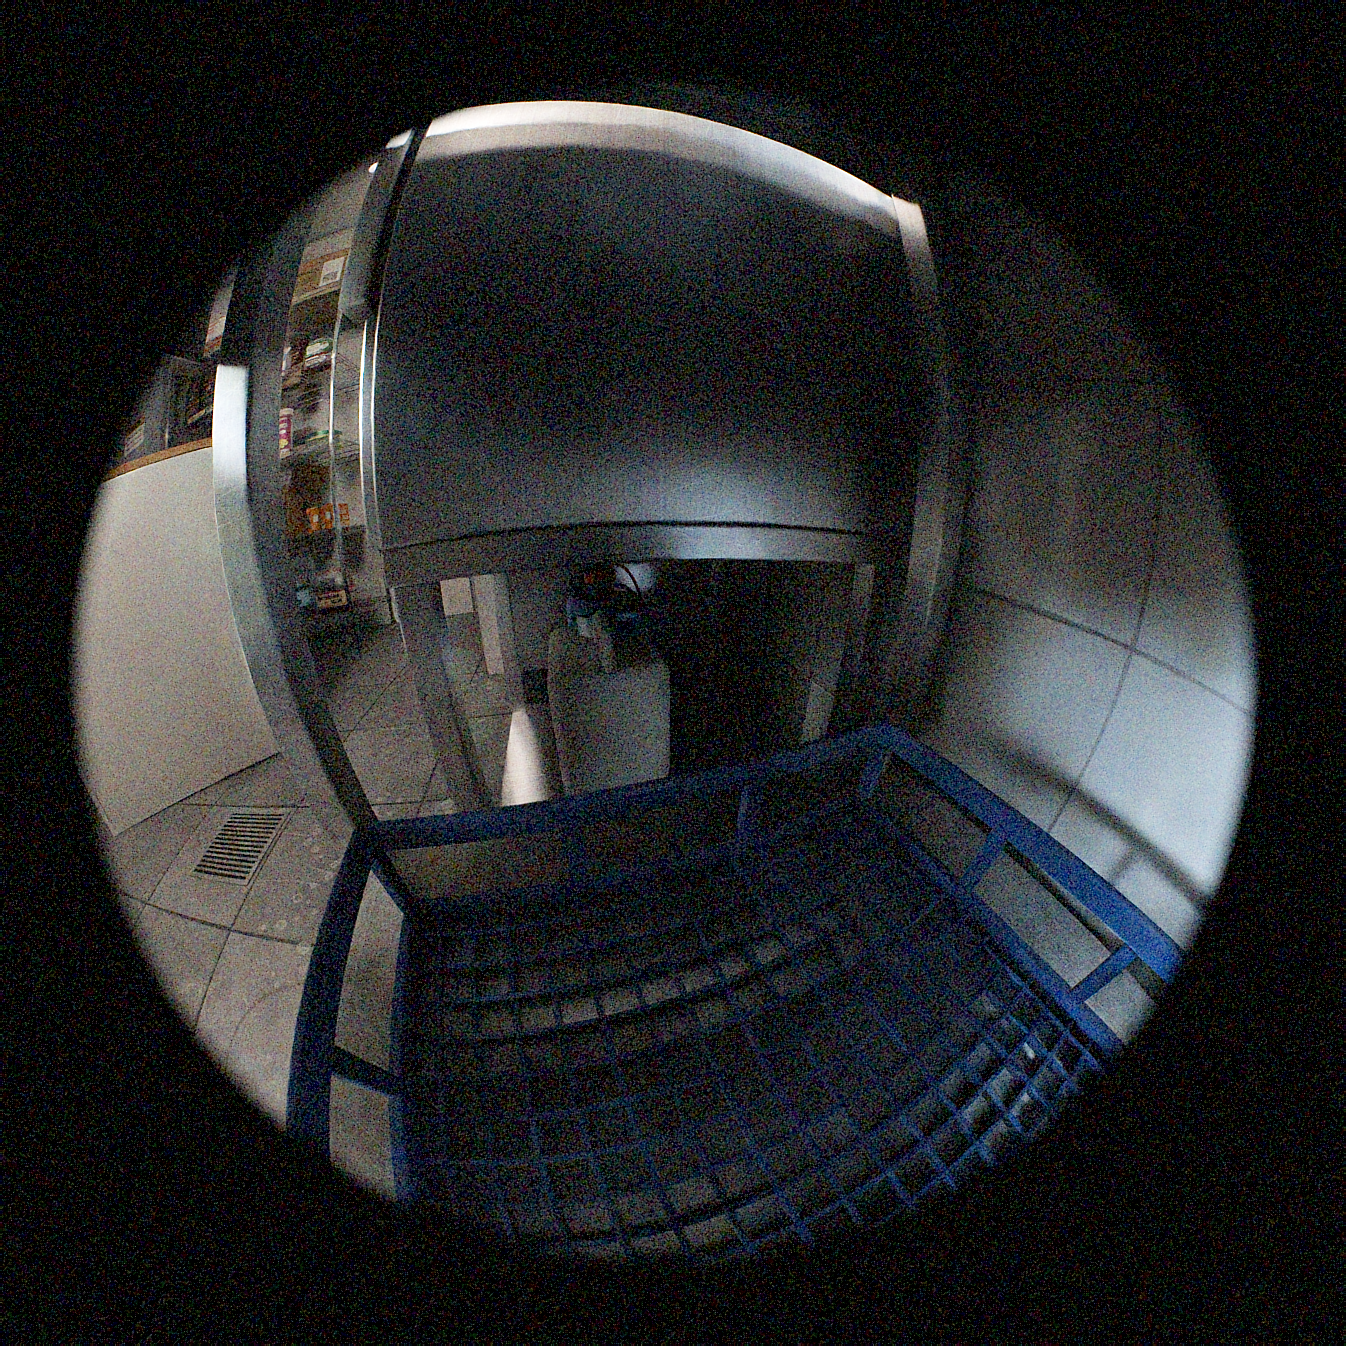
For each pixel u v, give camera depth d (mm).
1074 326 98
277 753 642
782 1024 153
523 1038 139
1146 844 114
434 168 87
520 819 192
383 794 582
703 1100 115
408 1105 81
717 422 255
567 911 230
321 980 82
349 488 1393
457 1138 78
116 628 231
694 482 270
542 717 753
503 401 209
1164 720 113
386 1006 138
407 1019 127
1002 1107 58
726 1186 69
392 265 130
